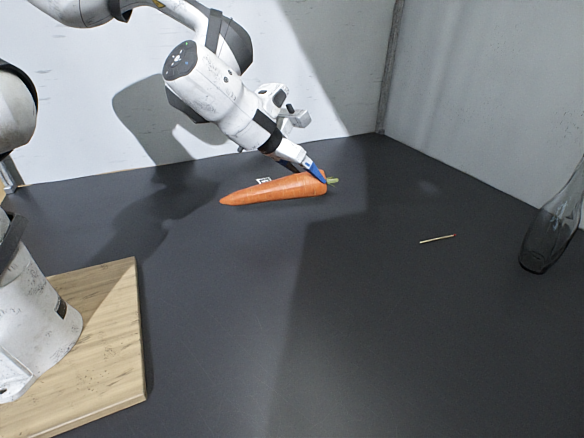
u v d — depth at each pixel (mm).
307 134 1231
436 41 1012
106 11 503
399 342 502
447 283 611
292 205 846
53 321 445
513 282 615
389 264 654
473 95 941
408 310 555
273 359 475
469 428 400
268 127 538
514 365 471
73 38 806
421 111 1130
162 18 855
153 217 791
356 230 753
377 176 996
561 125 759
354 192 908
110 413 408
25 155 890
